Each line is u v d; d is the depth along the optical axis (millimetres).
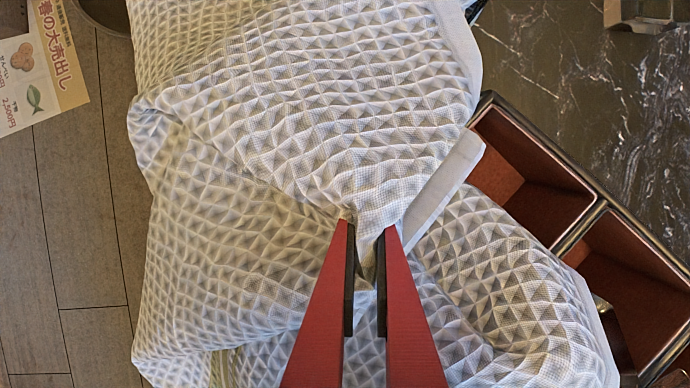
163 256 224
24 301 1101
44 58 1051
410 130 169
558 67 291
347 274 146
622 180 297
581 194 219
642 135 295
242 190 206
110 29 798
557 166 217
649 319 212
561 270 177
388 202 155
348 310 140
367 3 202
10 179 1076
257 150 171
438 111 176
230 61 188
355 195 156
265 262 190
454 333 167
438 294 181
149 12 279
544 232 223
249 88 179
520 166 274
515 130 224
